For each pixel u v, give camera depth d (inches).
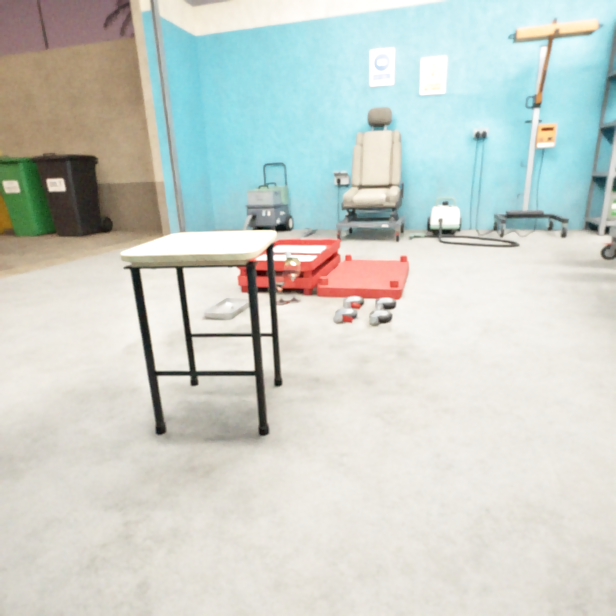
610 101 149.79
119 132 205.67
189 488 33.71
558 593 24.36
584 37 146.50
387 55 164.12
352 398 46.35
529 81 154.54
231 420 42.97
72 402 47.64
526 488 32.43
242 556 27.48
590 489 32.10
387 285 83.62
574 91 151.77
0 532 30.08
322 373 52.44
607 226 161.36
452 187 172.19
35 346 64.61
